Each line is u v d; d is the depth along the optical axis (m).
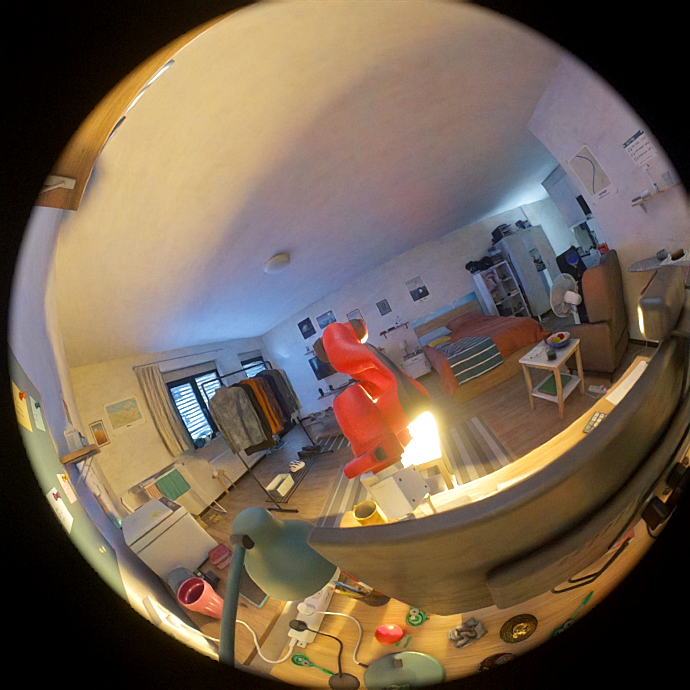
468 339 2.627
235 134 0.525
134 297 0.999
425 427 0.963
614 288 0.657
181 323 1.989
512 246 3.067
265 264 2.004
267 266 2.025
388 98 0.608
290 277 2.735
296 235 1.837
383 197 1.804
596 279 0.761
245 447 1.659
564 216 2.105
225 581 0.208
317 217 1.709
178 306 1.648
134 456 1.085
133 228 0.549
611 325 0.754
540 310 3.075
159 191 0.513
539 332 1.895
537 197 2.895
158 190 0.502
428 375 3.985
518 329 2.024
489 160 1.444
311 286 3.531
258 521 0.130
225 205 0.981
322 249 2.408
